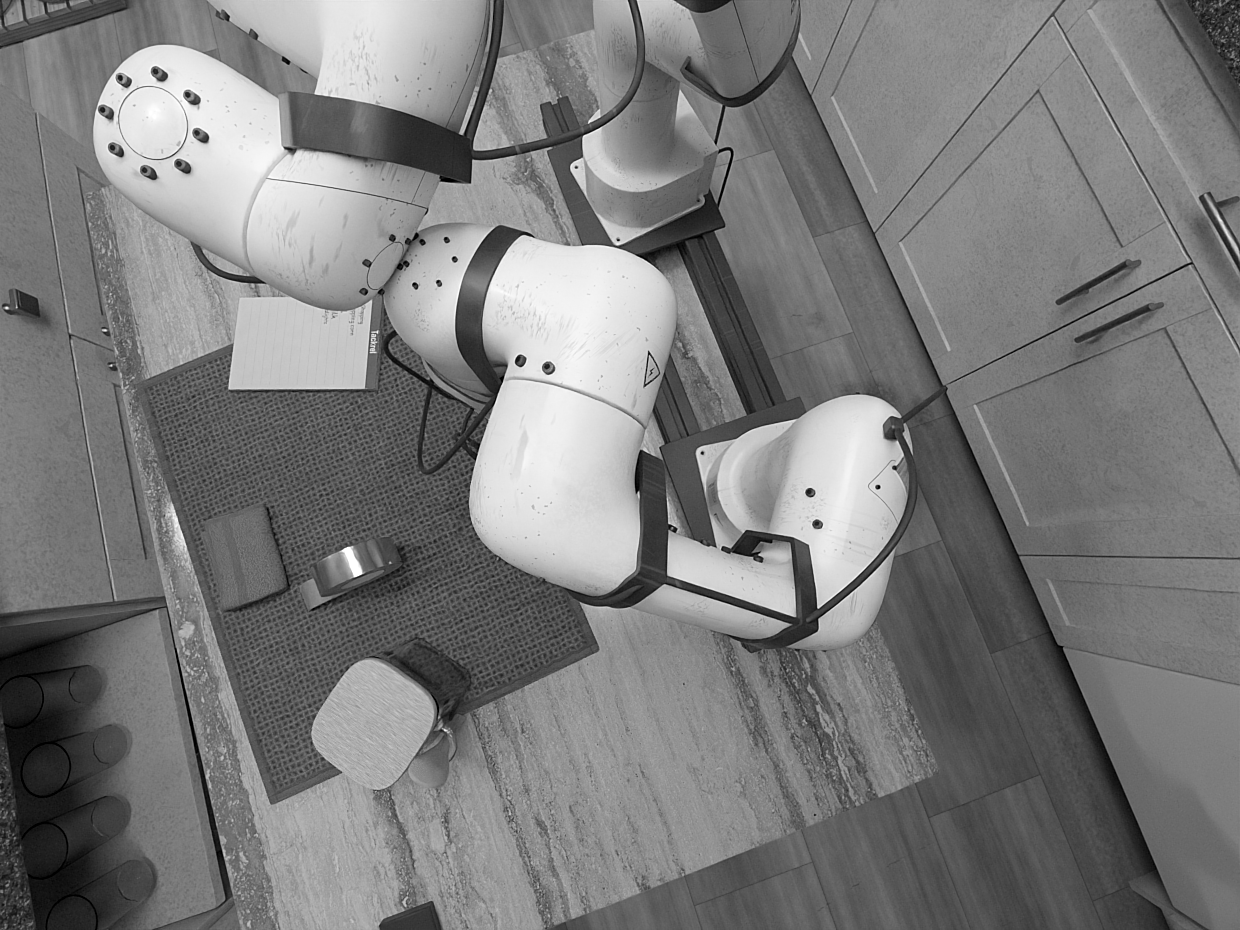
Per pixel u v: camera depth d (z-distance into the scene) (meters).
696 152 0.596
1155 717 1.052
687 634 0.630
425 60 0.204
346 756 0.486
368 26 0.190
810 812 0.598
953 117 1.064
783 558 0.332
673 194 0.616
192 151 0.208
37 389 0.677
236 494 0.658
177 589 0.642
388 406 0.674
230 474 0.662
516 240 0.268
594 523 0.246
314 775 0.605
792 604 0.295
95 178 0.892
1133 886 1.248
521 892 0.587
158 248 0.715
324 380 0.672
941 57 1.054
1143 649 1.030
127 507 0.754
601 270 0.256
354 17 0.189
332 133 0.202
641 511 0.269
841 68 1.334
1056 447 1.091
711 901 1.262
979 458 1.310
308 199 0.214
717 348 0.686
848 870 1.270
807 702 0.617
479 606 0.634
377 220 0.231
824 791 0.601
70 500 0.674
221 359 0.686
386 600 0.636
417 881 0.589
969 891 1.260
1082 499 1.069
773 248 1.530
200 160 0.210
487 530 0.250
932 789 1.298
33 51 1.662
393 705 0.493
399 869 0.591
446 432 0.668
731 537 0.595
